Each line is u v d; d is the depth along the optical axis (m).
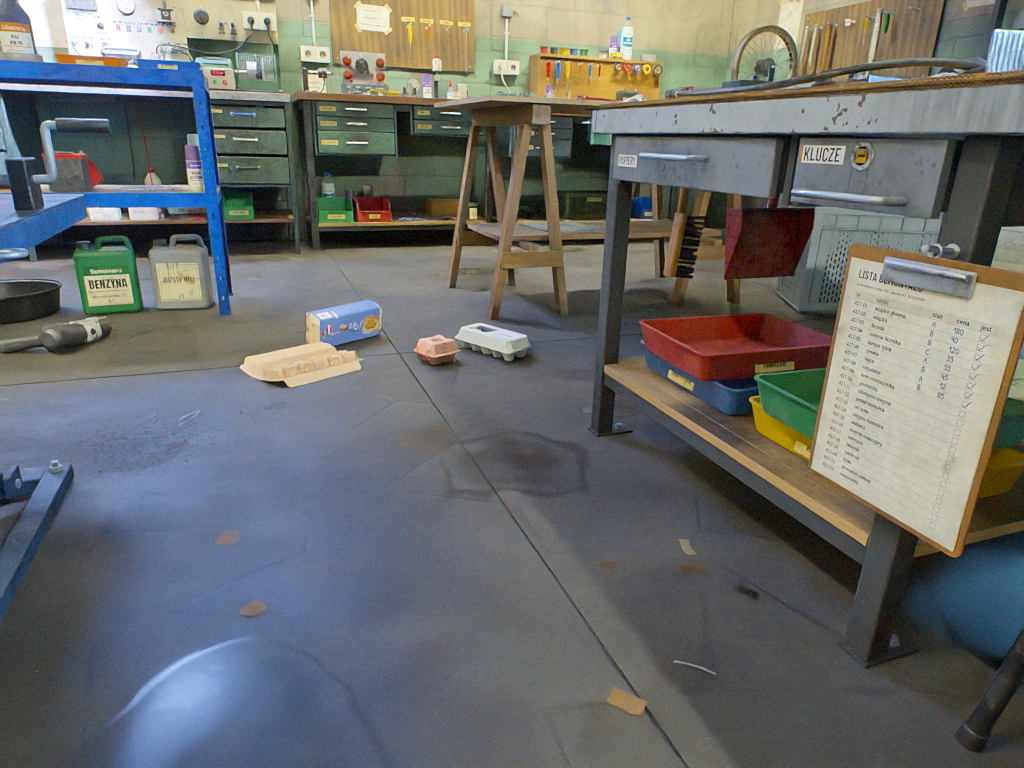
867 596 0.890
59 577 1.038
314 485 1.332
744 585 1.065
